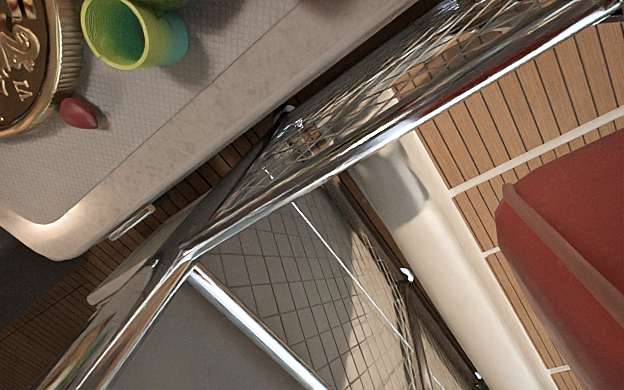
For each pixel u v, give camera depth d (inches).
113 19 7.39
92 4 6.55
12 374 72.37
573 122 39.35
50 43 7.99
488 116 40.24
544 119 39.59
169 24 7.47
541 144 41.18
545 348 87.66
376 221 38.95
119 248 47.00
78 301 54.99
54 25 7.76
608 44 34.85
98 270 50.14
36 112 9.05
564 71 36.68
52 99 8.91
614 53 35.20
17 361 68.89
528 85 37.88
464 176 44.73
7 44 8.18
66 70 8.62
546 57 36.20
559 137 40.68
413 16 27.63
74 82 9.20
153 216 43.01
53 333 61.28
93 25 6.89
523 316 82.64
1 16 7.69
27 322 60.79
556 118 39.36
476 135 41.63
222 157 37.08
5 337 64.69
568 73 36.73
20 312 39.37
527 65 36.84
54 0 7.49
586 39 34.87
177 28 7.79
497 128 40.85
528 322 83.50
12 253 34.20
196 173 38.65
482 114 40.20
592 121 39.24
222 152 36.75
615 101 37.60
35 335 62.48
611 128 48.06
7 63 8.45
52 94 8.77
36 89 8.76
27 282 38.38
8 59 8.37
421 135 42.53
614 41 34.65
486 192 55.89
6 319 37.46
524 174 53.38
